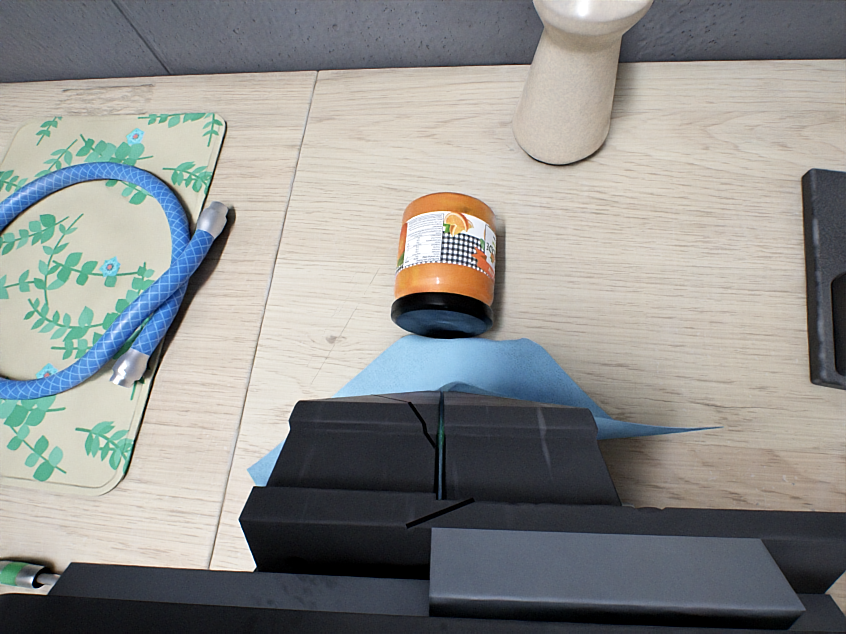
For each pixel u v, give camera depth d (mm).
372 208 344
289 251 339
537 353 282
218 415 302
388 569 58
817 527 52
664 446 264
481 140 354
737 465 256
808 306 279
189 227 348
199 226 330
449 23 349
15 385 308
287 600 50
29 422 312
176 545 277
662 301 294
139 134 394
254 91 401
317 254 336
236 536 275
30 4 363
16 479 299
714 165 323
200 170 372
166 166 378
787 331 278
